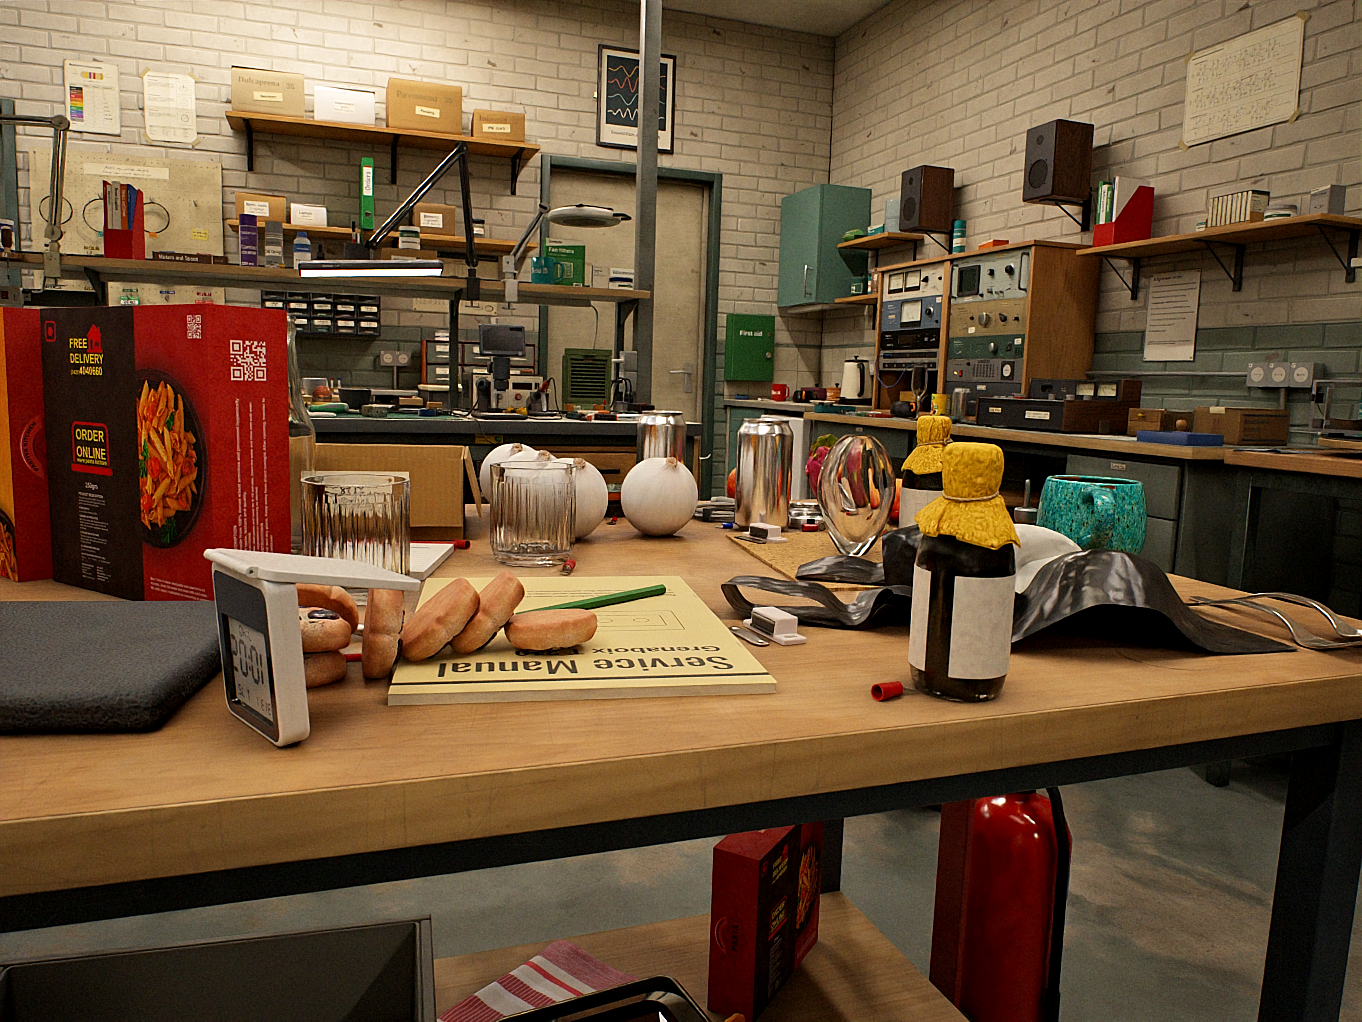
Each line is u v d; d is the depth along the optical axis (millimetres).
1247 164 2972
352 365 4735
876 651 635
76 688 451
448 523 991
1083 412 2950
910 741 498
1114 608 689
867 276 5113
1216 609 792
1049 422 2996
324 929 1030
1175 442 2492
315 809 399
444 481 991
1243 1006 1544
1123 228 3254
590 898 1821
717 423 5440
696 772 458
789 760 474
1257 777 2494
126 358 678
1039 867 1282
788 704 525
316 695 514
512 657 575
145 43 4255
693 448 2862
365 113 4375
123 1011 974
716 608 742
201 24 4318
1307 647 677
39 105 4148
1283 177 2859
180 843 382
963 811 1289
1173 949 1703
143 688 455
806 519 1164
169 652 514
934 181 4231
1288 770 2547
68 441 728
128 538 698
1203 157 3124
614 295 3228
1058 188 3454
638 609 705
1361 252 2644
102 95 4219
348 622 576
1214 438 2486
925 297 4093
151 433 671
